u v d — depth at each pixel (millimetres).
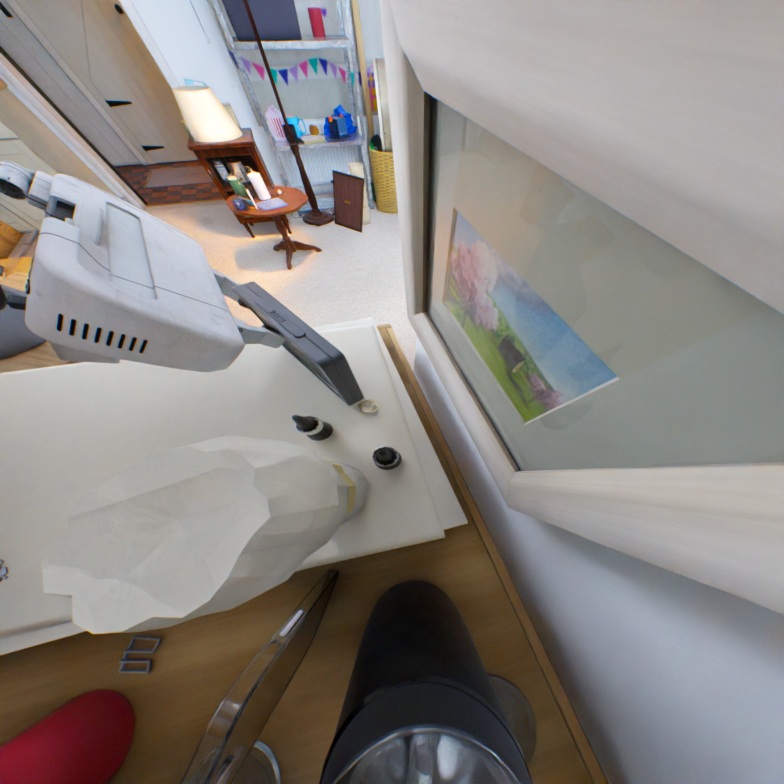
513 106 56
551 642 239
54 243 94
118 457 232
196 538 65
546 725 183
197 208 2281
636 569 104
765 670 71
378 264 1873
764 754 80
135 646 203
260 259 1894
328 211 2271
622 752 176
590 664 176
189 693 190
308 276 1795
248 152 1542
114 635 206
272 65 1676
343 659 200
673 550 58
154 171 2671
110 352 116
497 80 56
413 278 192
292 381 276
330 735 180
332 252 1947
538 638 207
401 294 1704
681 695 105
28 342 470
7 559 192
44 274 90
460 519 208
